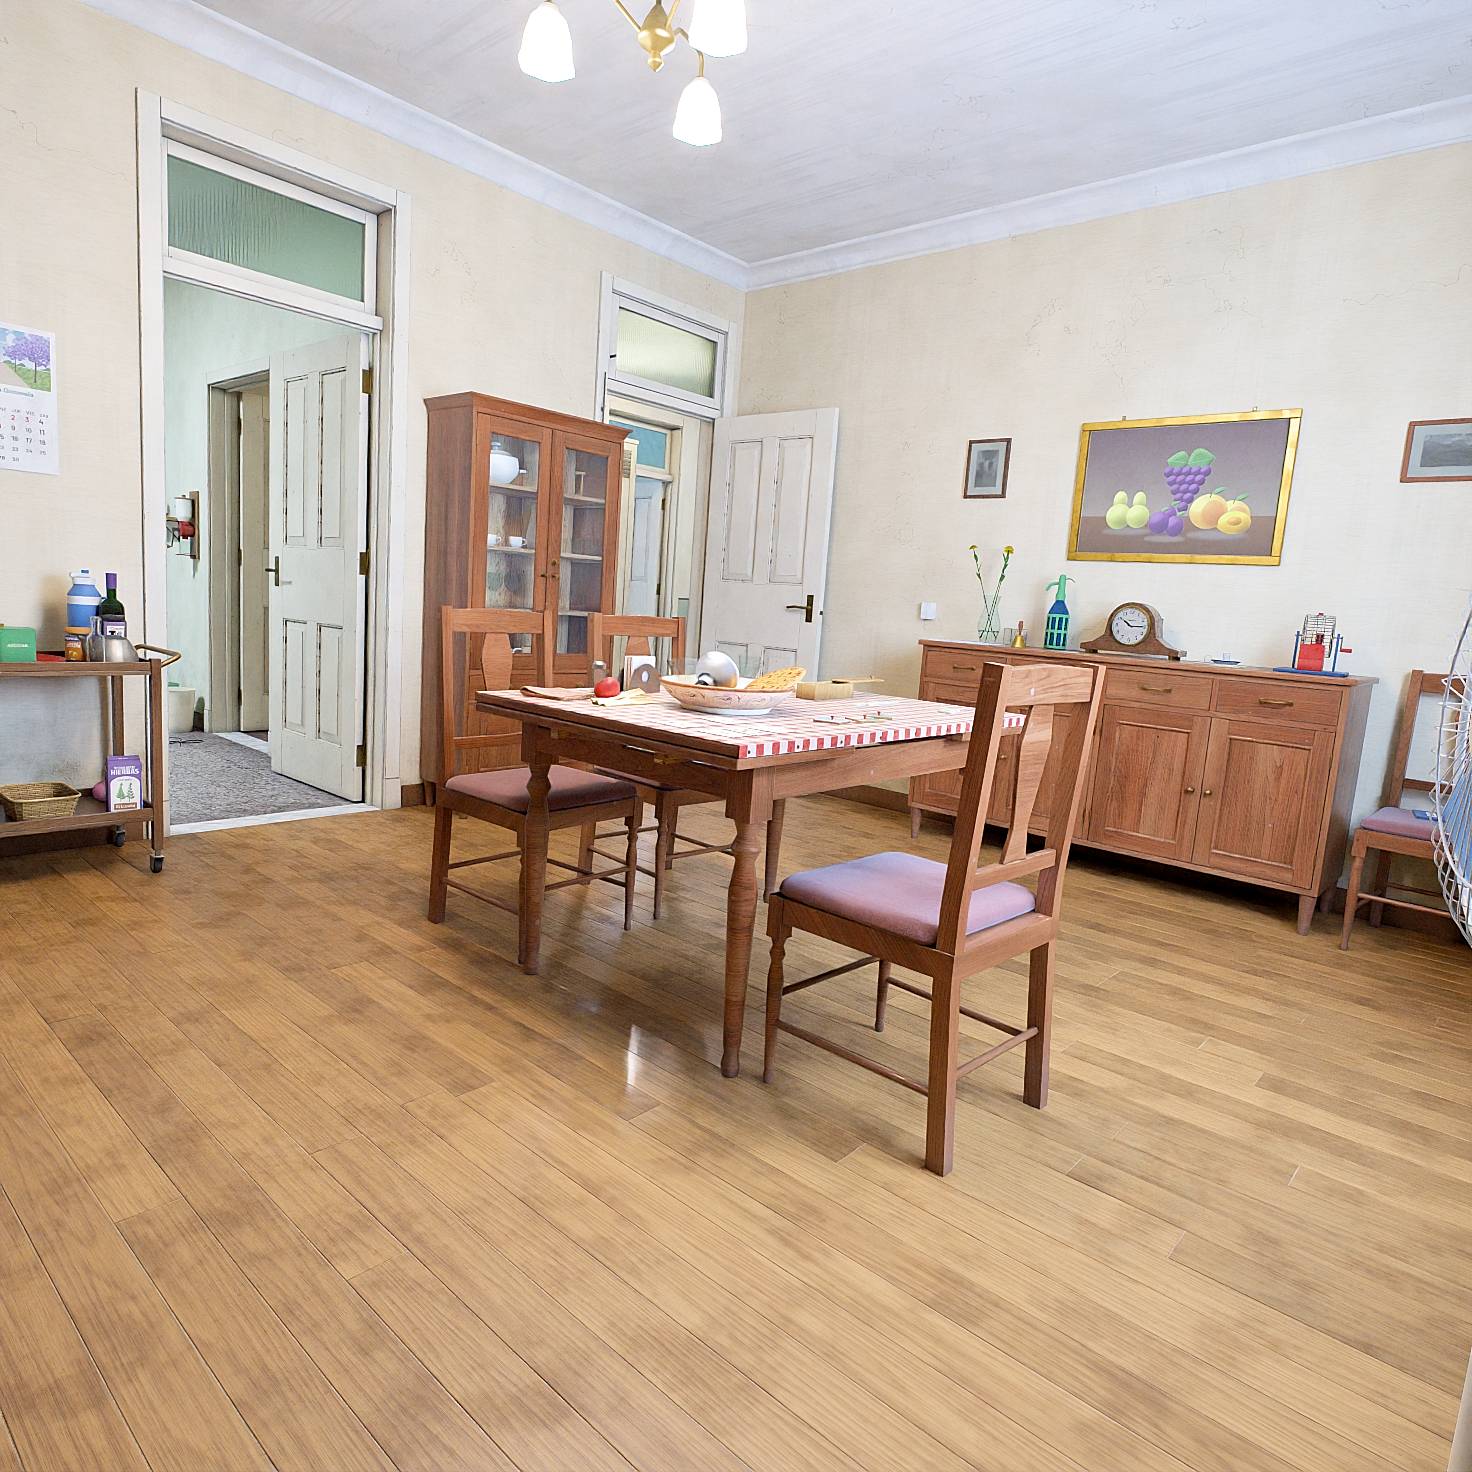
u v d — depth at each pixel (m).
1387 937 3.433
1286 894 3.802
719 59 3.329
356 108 3.728
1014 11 2.951
